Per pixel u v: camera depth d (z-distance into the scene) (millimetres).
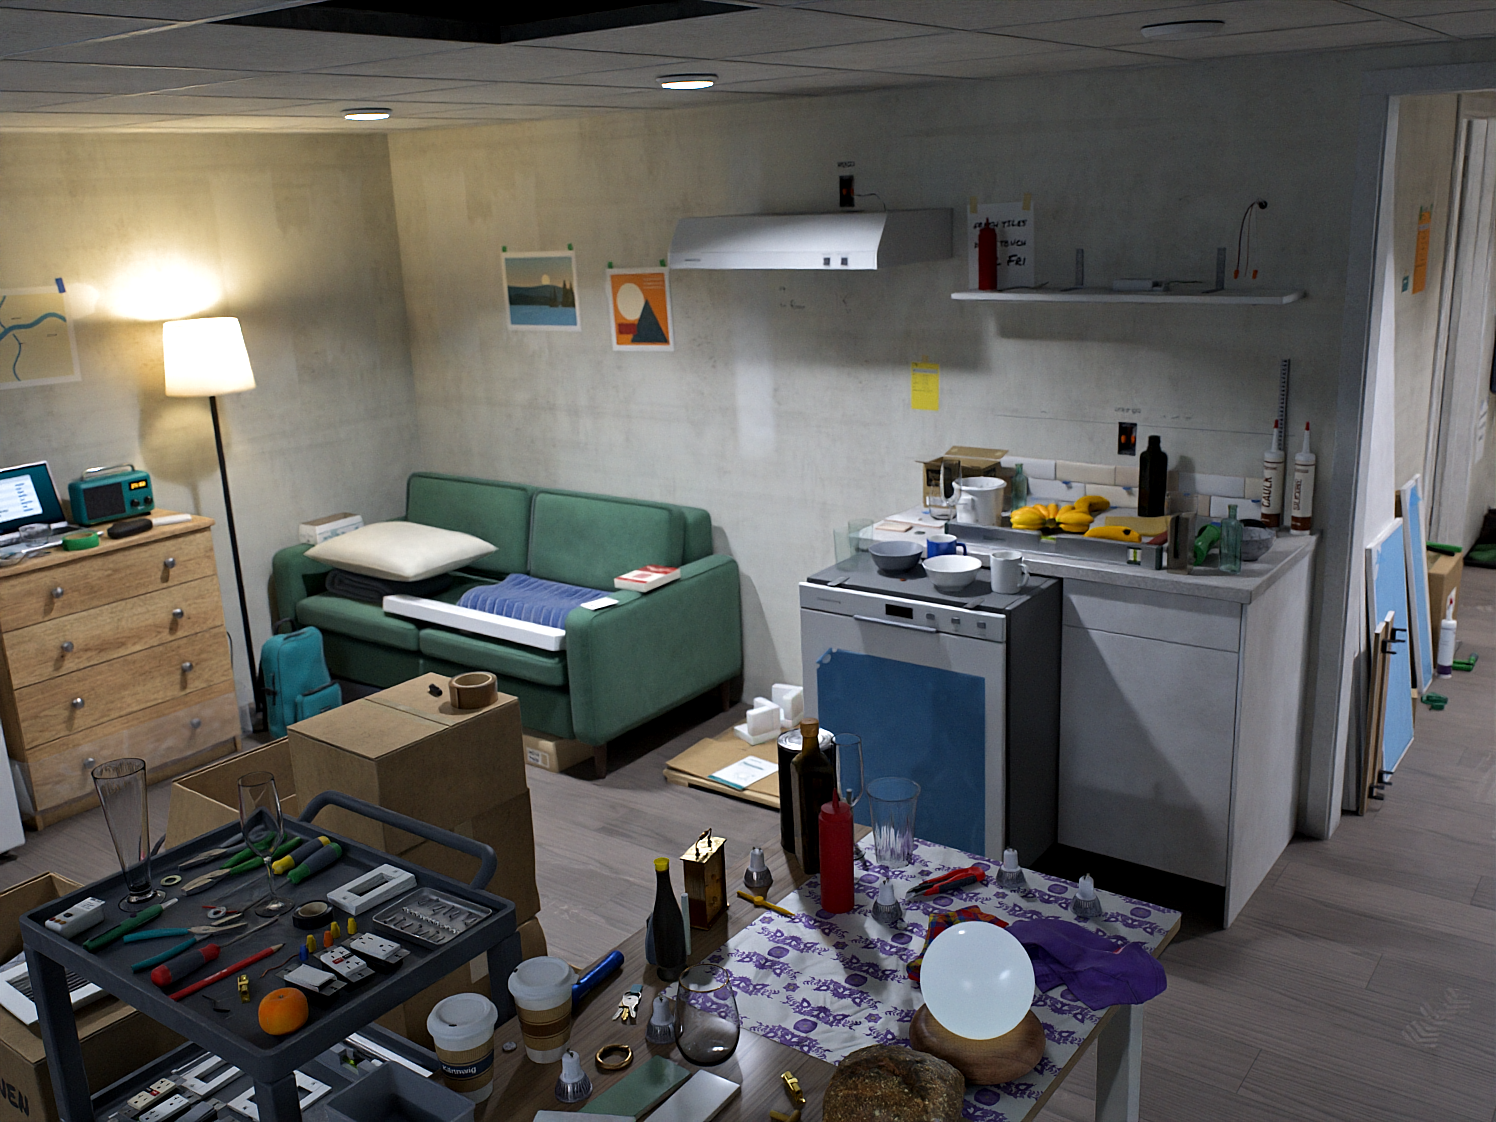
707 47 2631
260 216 5095
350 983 1839
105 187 4609
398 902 2041
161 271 4808
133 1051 2283
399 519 5637
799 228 3970
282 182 5152
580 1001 1971
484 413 5569
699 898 2131
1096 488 4046
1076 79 3796
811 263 3926
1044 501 4132
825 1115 1654
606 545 4904
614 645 4377
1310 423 3647
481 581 5278
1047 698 3535
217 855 2229
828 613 3562
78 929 2012
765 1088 1764
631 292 4943
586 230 5002
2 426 4435
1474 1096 2807
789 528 4778
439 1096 1681
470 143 5246
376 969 1885
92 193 4576
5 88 2848
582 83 3385
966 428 4267
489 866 2076
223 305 5019
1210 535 3492
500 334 5402
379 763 2647
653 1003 1869
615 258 4952
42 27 1941
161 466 4902
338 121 4528
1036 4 2177
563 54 2646
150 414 4842
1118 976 1952
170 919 2050
